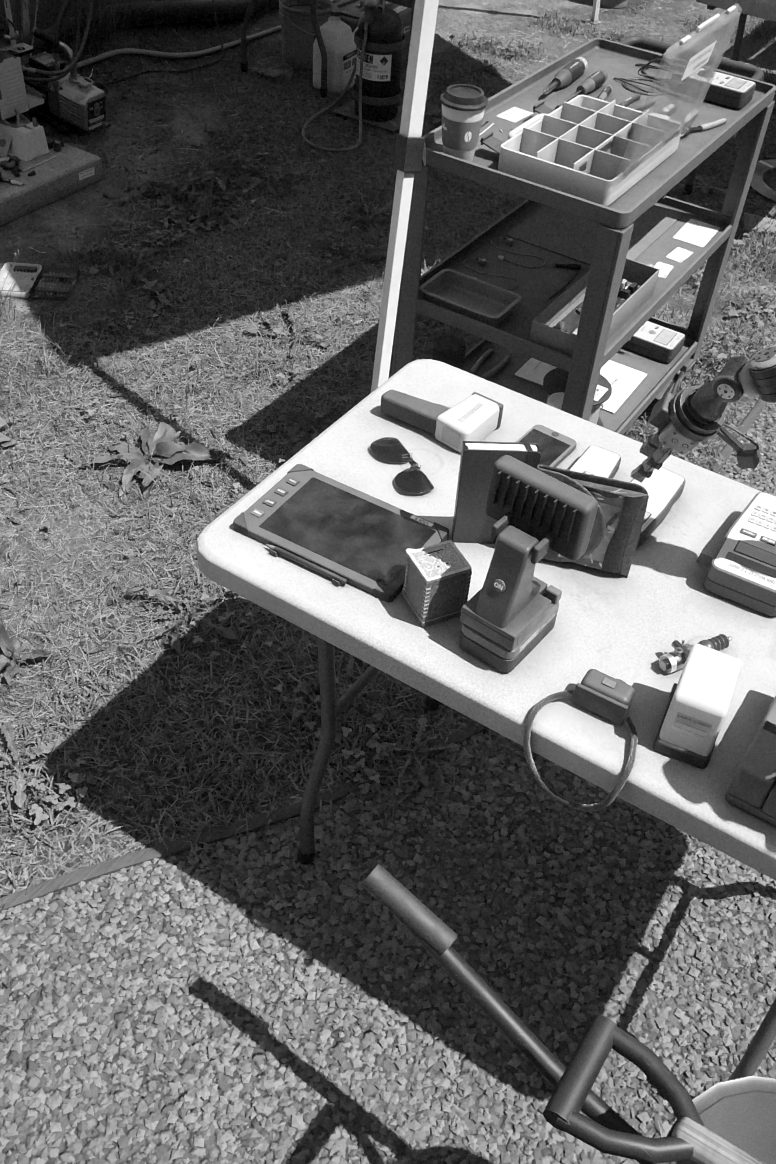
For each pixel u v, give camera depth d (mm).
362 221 3808
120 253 3495
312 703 2231
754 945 1931
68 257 3477
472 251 2568
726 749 1282
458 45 5162
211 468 2777
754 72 2583
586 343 2179
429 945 1335
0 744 2126
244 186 3939
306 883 1959
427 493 1583
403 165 2054
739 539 1484
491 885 1975
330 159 4149
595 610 1433
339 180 4028
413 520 1519
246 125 4332
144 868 1952
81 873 1931
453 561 1360
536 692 1325
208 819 2037
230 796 2076
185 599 2412
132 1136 1637
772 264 3701
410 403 1675
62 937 1854
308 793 1852
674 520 1577
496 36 5292
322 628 1405
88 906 1898
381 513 1524
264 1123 1657
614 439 1709
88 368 3055
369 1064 1733
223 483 2732
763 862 1200
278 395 3026
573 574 1480
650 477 1594
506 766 2174
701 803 1224
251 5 4520
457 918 1929
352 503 1535
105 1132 1638
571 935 1921
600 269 2070
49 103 4038
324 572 1436
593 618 1423
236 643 2355
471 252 2564
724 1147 1095
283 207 3841
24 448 2782
